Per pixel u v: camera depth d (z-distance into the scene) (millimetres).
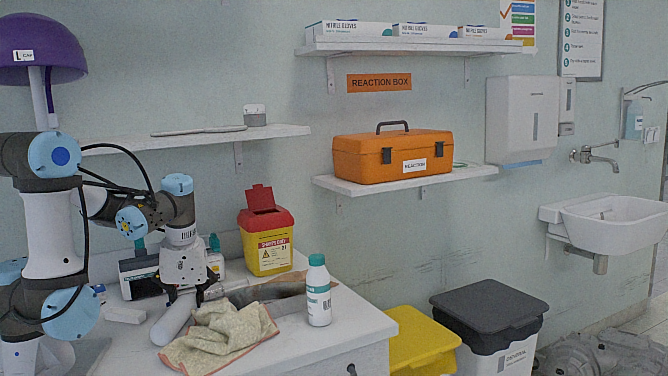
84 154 910
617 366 1750
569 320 2268
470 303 1619
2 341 738
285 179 1419
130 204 820
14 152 644
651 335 2392
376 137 1282
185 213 890
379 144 1258
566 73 1935
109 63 1139
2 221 1085
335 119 1464
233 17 1263
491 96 1710
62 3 1068
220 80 1276
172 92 1223
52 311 643
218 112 1289
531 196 1966
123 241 1227
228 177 1334
